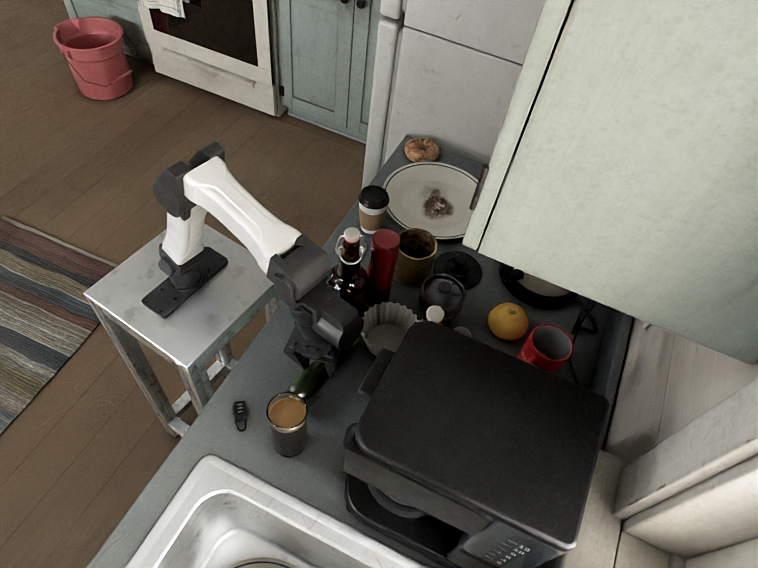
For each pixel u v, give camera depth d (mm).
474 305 1132
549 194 499
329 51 2421
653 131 413
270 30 2435
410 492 634
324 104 2661
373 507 836
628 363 947
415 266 1081
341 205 2533
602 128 430
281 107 2802
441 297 1042
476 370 668
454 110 1344
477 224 568
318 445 928
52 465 1736
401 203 1277
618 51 382
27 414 1825
